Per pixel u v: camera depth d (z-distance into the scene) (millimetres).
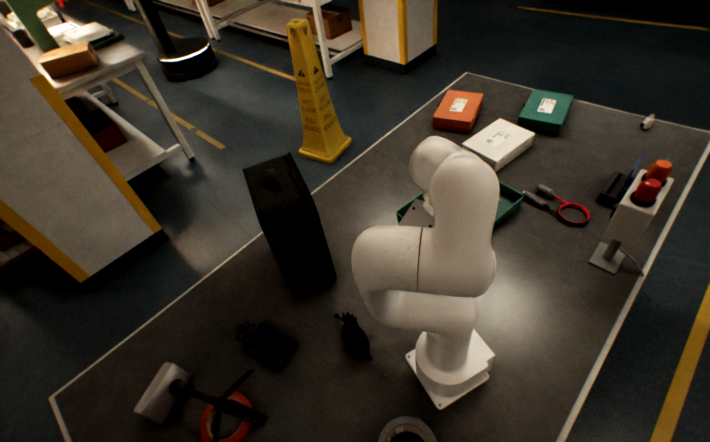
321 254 880
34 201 1772
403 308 597
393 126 2933
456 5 4536
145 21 3745
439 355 668
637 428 1386
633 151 1172
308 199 779
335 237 1086
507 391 746
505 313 859
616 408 1436
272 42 4479
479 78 1602
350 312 913
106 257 2140
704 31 3309
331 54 3673
